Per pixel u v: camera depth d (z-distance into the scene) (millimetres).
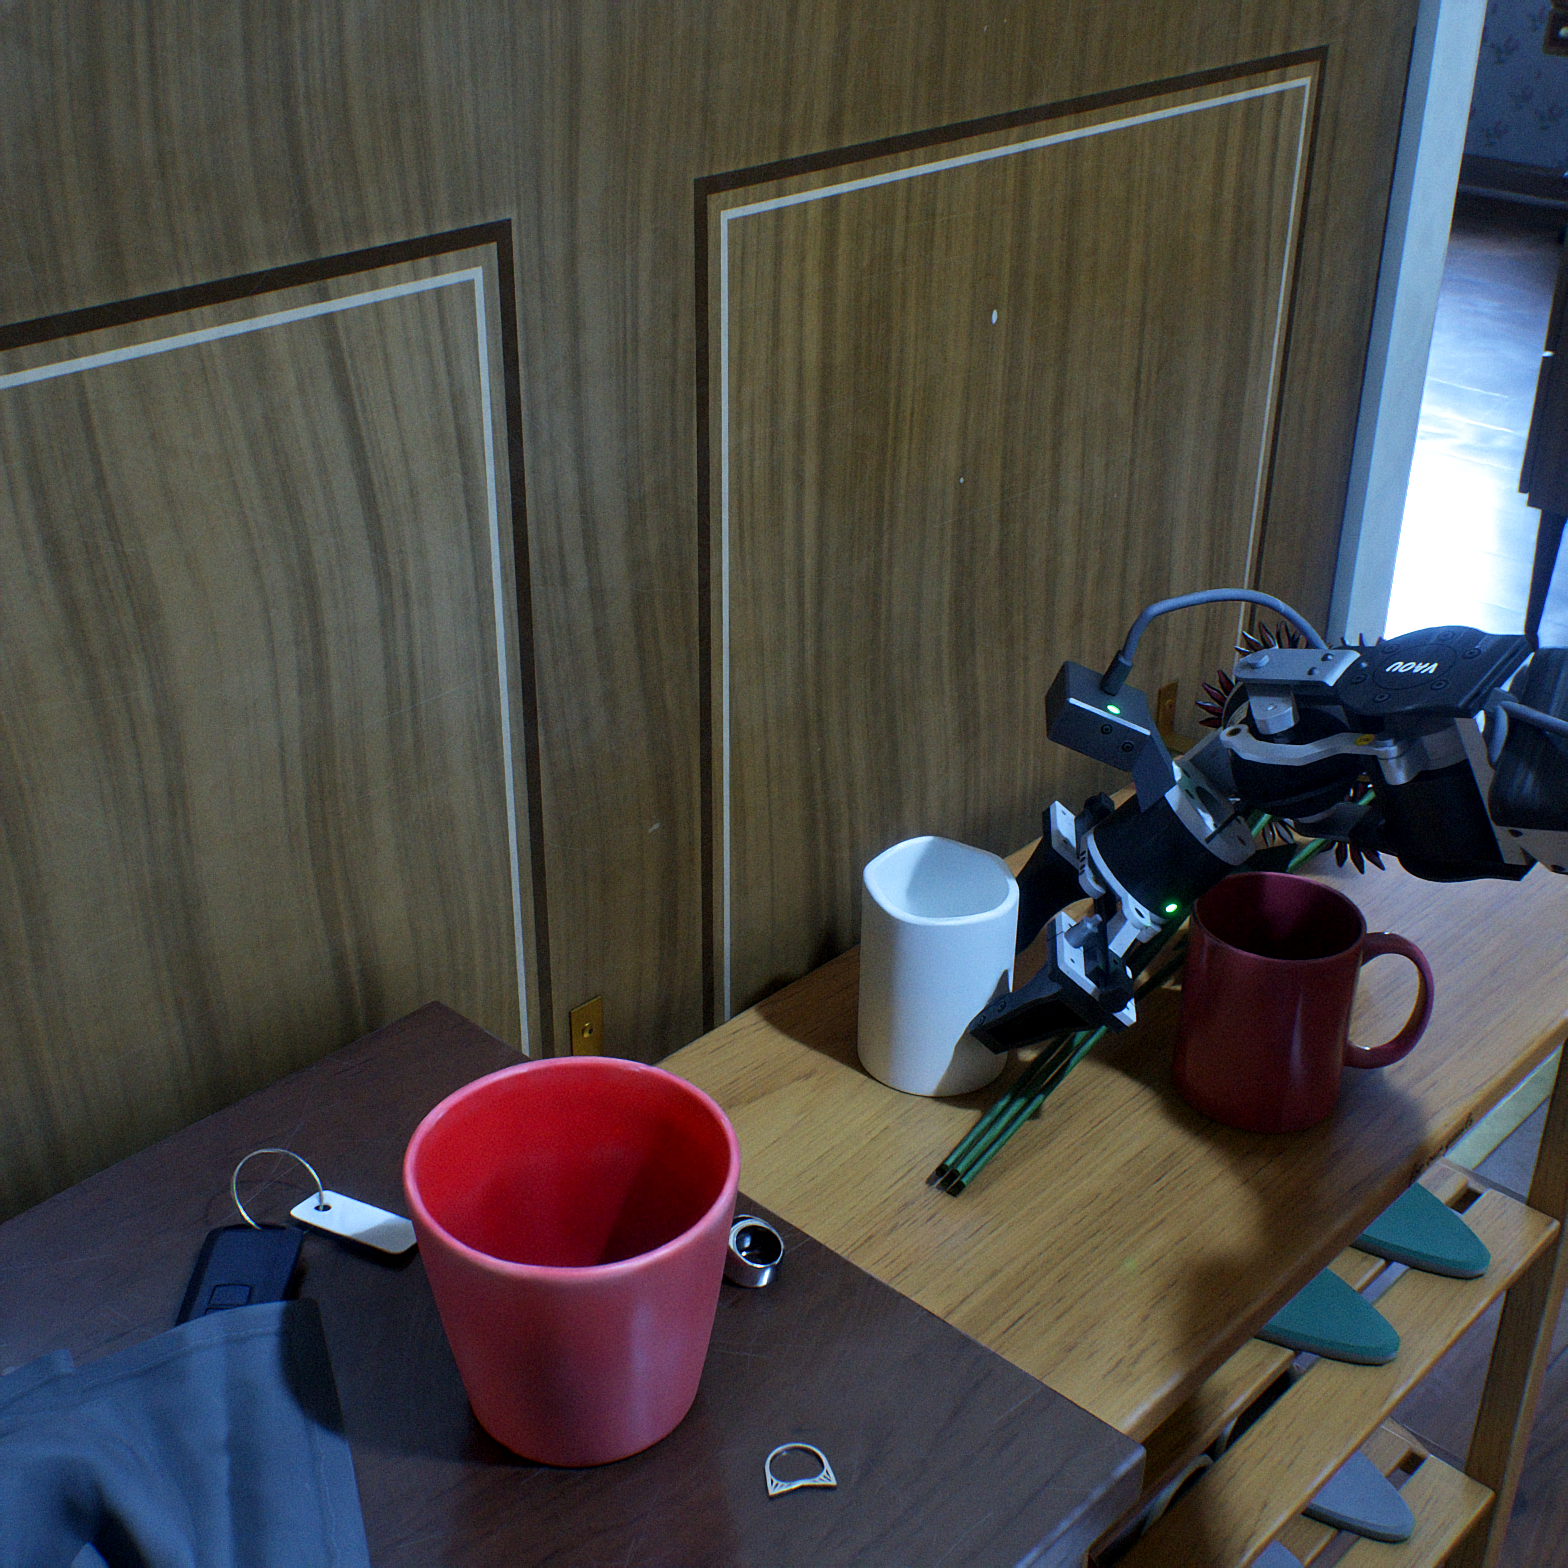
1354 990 959
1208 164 1151
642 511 912
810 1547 633
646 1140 695
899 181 964
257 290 731
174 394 721
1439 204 1334
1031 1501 649
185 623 756
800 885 1095
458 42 759
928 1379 696
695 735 990
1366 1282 1209
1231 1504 1058
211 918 811
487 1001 945
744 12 857
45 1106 782
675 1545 633
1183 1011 984
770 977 1103
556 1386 631
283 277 737
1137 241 1125
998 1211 924
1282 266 1247
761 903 1075
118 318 696
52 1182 797
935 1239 907
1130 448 1190
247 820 808
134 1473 605
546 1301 606
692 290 889
